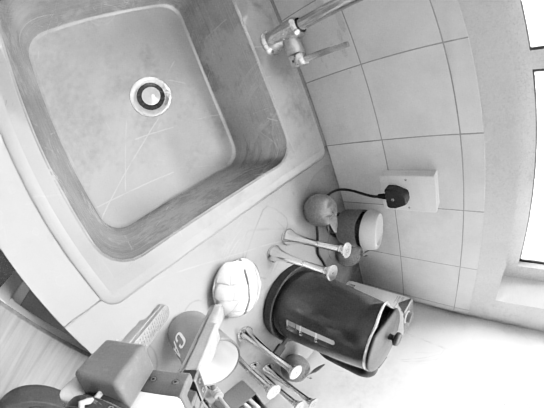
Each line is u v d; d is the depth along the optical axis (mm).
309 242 419
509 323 385
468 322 452
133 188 420
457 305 476
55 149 264
